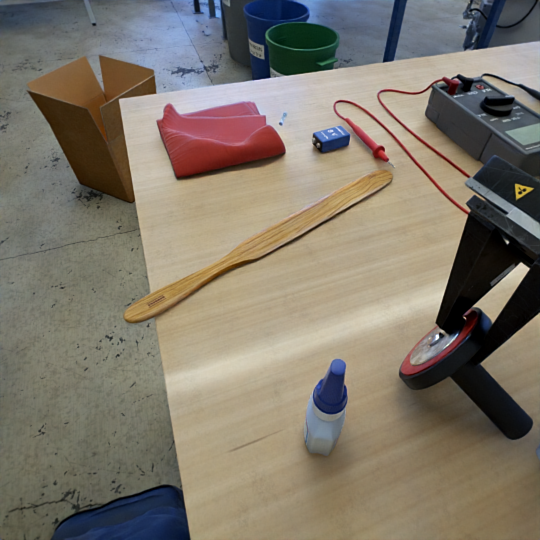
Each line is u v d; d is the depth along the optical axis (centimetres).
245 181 46.2
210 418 28.1
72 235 155.0
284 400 29.1
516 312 21.7
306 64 185.2
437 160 50.5
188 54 273.2
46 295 135.8
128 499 76.4
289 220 41.1
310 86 63.0
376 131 54.6
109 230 157.6
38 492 97.0
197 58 269.3
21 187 173.1
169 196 43.9
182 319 33.4
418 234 41.3
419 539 23.8
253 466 26.1
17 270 142.5
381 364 31.3
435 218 43.1
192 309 34.1
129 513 73.4
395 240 40.6
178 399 28.9
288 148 51.1
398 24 189.6
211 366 30.7
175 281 35.2
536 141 45.8
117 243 153.0
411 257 39.1
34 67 251.5
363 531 23.9
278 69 191.8
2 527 92.1
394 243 40.3
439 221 42.8
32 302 133.7
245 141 47.7
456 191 46.3
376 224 42.1
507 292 36.6
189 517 24.1
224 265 36.6
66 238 153.8
